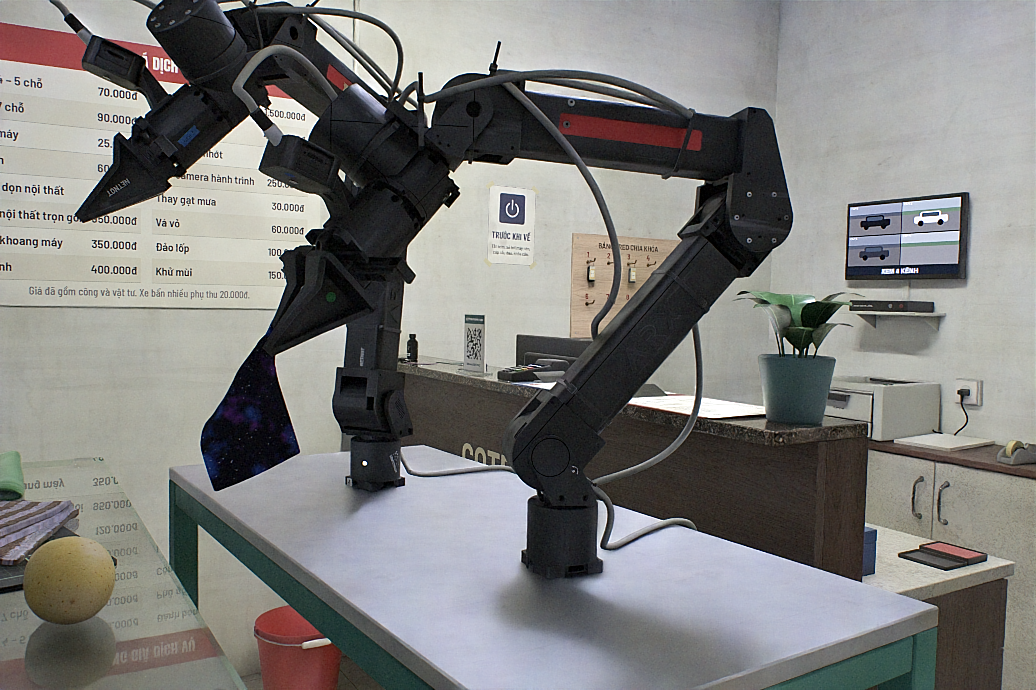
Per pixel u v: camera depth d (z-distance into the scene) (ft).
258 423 2.060
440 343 10.374
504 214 10.731
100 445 8.501
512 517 2.998
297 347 9.474
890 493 9.965
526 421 2.343
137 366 8.639
